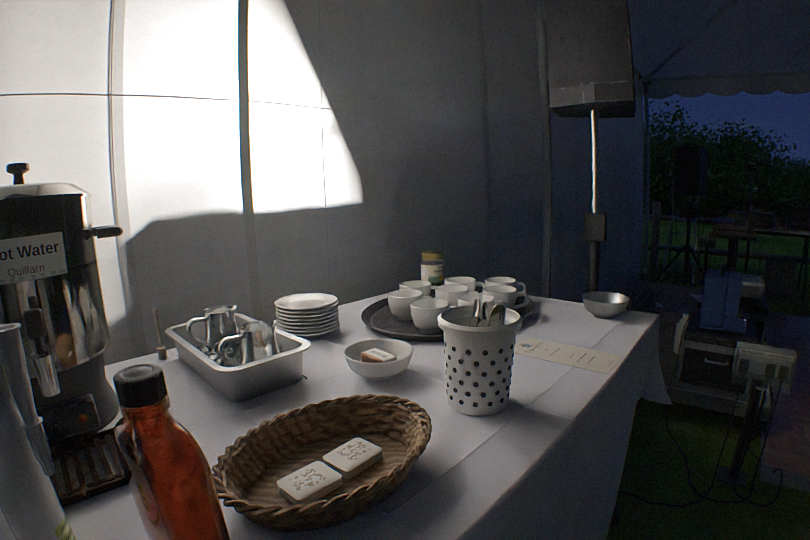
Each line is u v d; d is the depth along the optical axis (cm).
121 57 80.1
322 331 95.3
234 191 106.6
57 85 70.7
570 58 121.7
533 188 228.9
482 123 185.8
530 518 46.9
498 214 202.9
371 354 72.1
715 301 160.5
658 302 306.7
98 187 81.4
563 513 58.2
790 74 308.6
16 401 24.1
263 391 64.9
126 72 81.7
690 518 112.4
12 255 40.3
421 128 156.5
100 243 83.3
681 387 166.6
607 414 67.6
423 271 134.6
